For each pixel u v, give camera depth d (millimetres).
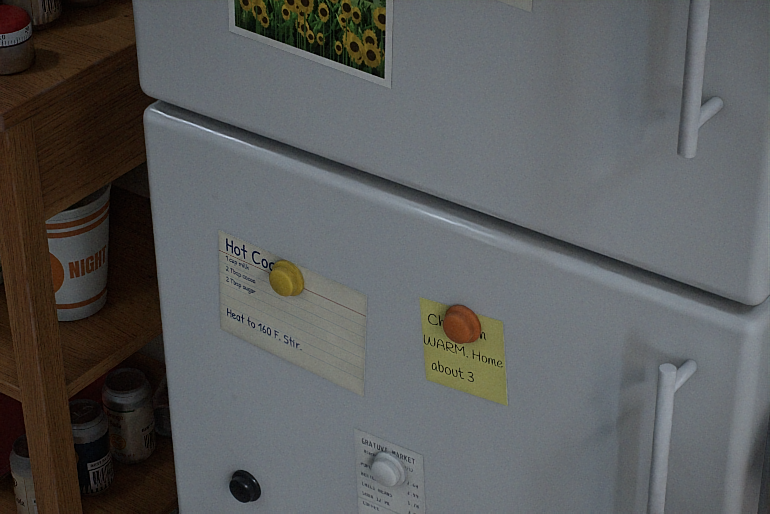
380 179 1413
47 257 2075
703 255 1241
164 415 2526
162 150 1524
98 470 2420
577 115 1252
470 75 1292
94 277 2273
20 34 1986
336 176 1423
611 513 1403
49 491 2228
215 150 1485
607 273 1304
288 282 1485
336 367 1516
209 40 1432
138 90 2125
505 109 1287
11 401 2610
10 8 2002
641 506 1381
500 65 1272
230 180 1491
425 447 1496
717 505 1336
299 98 1402
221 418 1640
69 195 2083
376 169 1388
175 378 1654
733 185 1201
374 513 1572
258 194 1478
